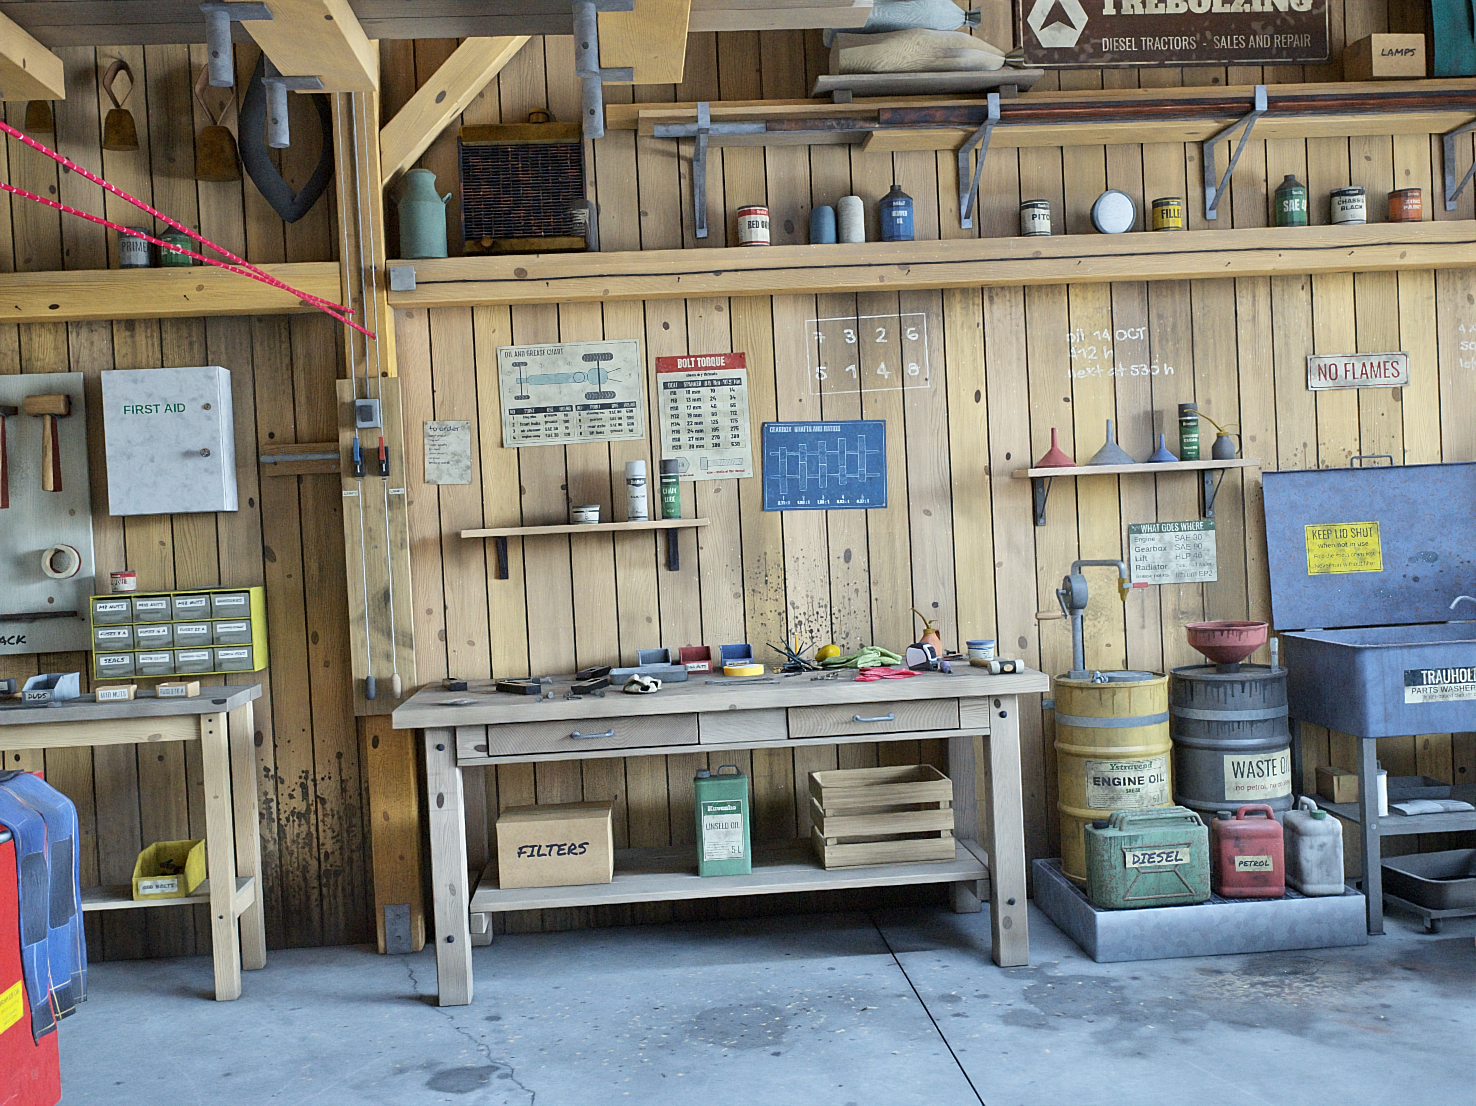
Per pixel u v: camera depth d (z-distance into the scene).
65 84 4.640
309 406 4.713
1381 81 4.773
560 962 4.450
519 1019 3.953
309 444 4.692
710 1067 3.540
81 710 4.166
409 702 4.210
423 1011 4.058
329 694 4.736
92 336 4.662
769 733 4.121
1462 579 4.885
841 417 4.833
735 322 4.803
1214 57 4.887
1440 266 4.905
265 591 4.720
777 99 4.796
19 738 4.194
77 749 4.684
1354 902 4.238
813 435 4.823
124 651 4.526
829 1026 3.783
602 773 4.801
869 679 4.178
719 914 4.838
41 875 2.887
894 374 4.841
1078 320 4.879
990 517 4.873
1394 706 4.317
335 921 4.752
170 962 4.658
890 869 4.307
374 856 4.616
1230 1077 3.331
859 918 4.771
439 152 4.725
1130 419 4.899
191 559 4.696
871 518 4.845
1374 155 4.937
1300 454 4.942
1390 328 4.953
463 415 4.748
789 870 4.354
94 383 4.665
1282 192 4.820
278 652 4.723
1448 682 4.327
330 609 4.731
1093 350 4.885
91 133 4.649
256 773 4.724
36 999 2.863
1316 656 4.570
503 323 4.750
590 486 4.779
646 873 4.403
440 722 4.018
